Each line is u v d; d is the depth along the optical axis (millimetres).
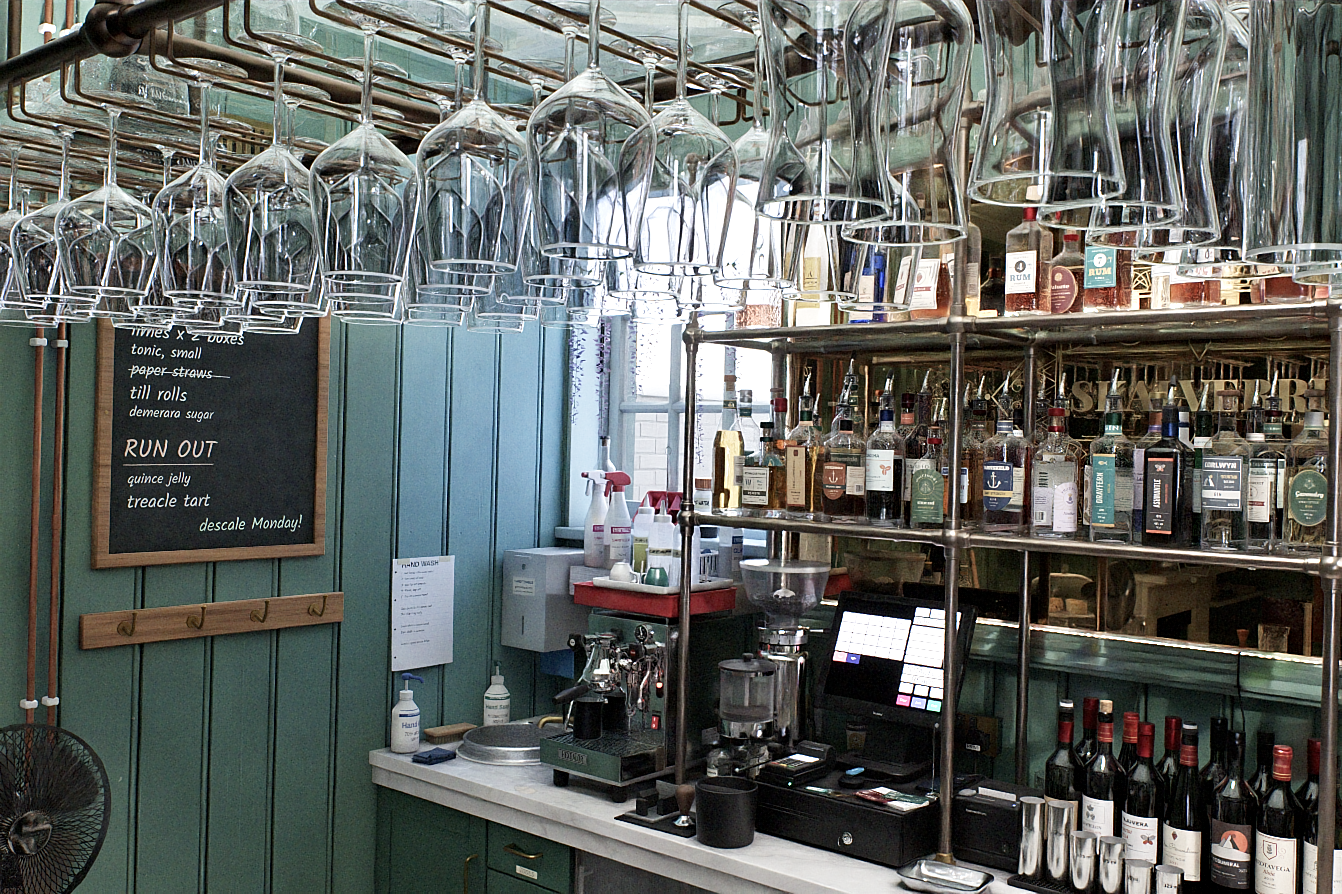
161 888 2797
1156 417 2340
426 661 3352
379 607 3245
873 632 2810
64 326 2581
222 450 2879
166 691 2797
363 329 3188
